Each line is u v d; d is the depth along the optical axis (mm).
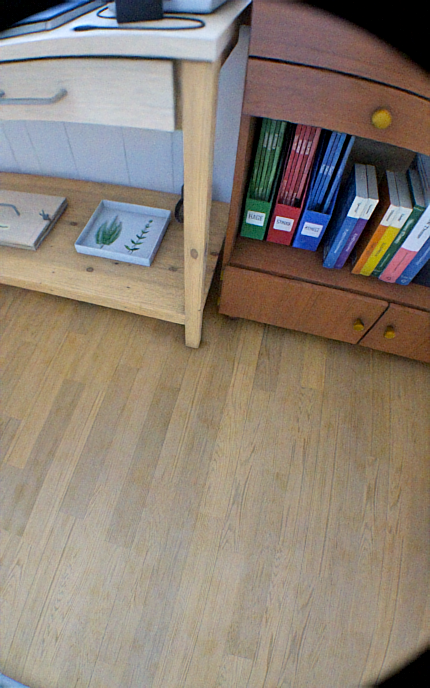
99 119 441
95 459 832
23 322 1025
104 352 974
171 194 1064
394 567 705
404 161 768
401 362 954
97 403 901
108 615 672
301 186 668
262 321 898
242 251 779
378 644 628
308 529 753
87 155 1040
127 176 1078
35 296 1072
